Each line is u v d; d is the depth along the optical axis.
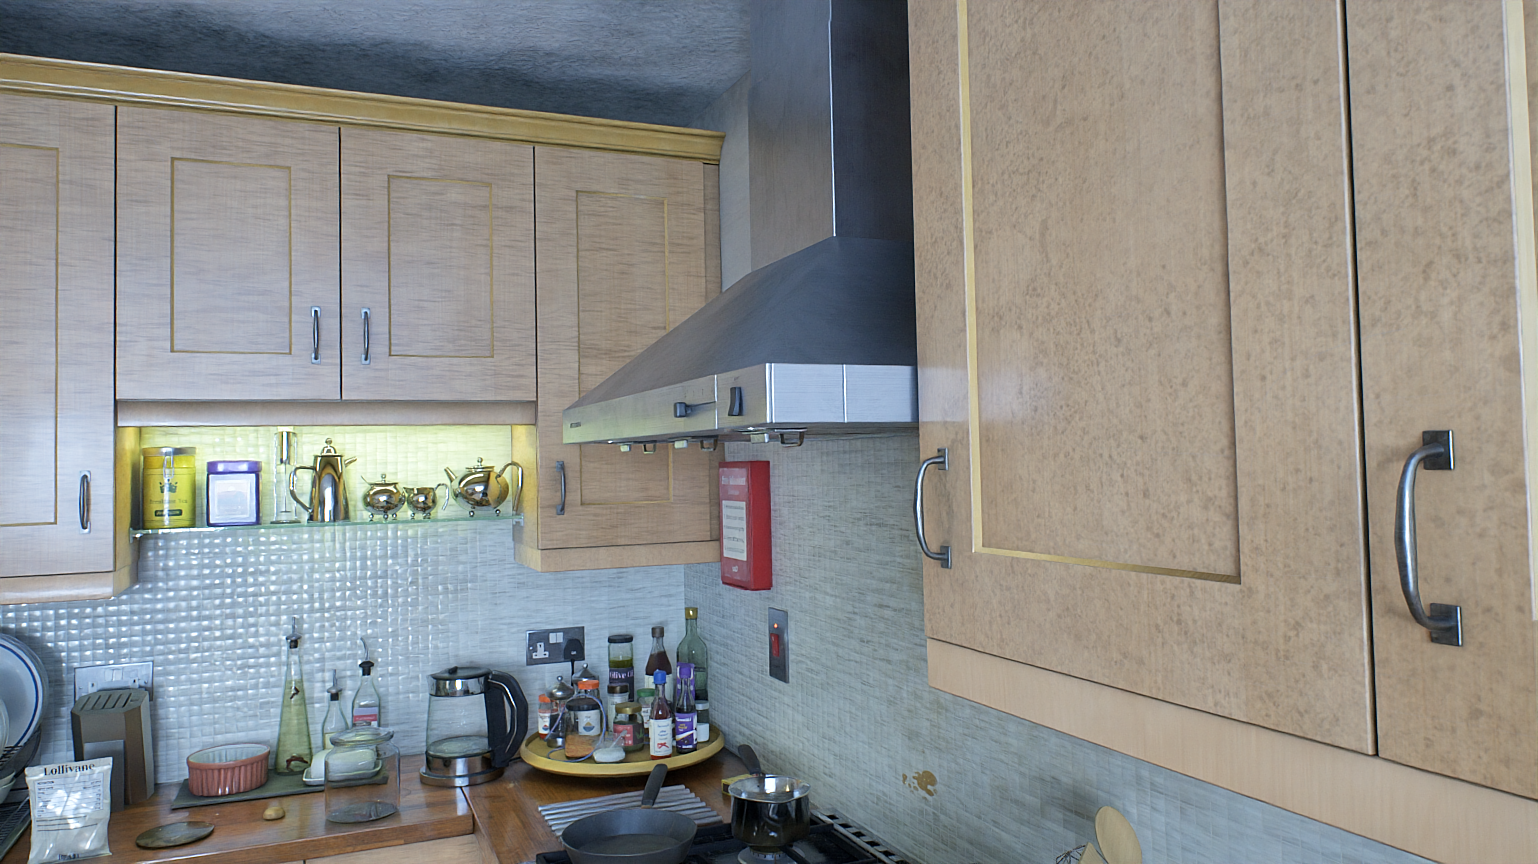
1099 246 0.853
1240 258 0.715
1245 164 0.711
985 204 0.996
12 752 2.032
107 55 2.225
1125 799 1.289
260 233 2.140
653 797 1.894
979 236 1.005
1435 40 0.591
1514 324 0.553
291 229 2.156
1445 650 0.588
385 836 2.008
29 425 1.972
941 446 1.053
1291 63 0.678
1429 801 0.599
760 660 2.326
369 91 2.469
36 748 2.144
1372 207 0.627
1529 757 0.547
